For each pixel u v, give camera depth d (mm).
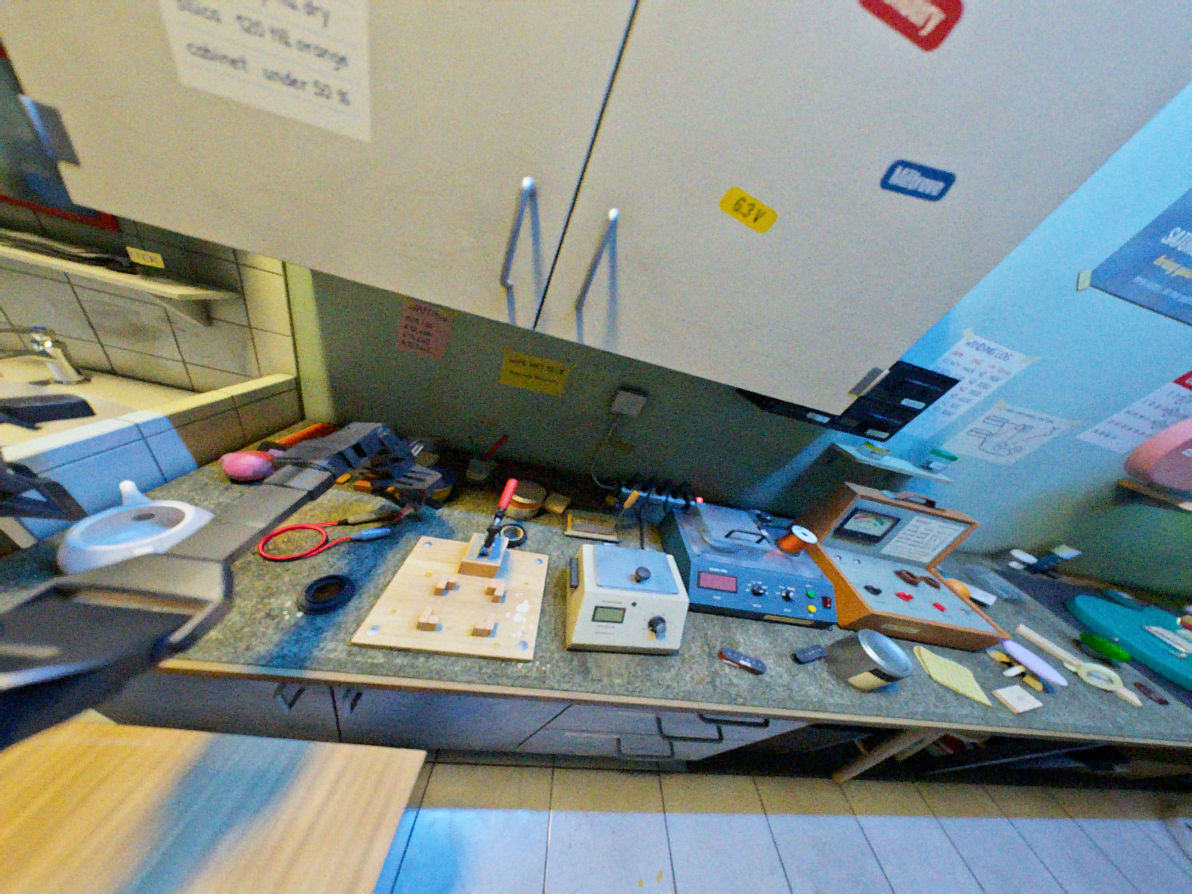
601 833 786
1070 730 611
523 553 608
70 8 253
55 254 527
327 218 337
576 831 778
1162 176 548
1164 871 1051
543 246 354
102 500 480
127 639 193
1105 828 1119
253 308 659
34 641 178
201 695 528
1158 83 283
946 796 1071
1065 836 1062
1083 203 570
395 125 295
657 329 410
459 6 254
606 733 708
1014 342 723
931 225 345
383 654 416
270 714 598
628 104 288
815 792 981
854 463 941
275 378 712
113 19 257
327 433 775
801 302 392
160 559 247
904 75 279
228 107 287
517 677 435
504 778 824
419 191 324
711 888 756
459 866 688
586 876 722
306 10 254
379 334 701
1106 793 1235
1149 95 287
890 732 1209
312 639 410
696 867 779
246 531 287
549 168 314
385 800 359
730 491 1008
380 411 820
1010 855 974
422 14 256
